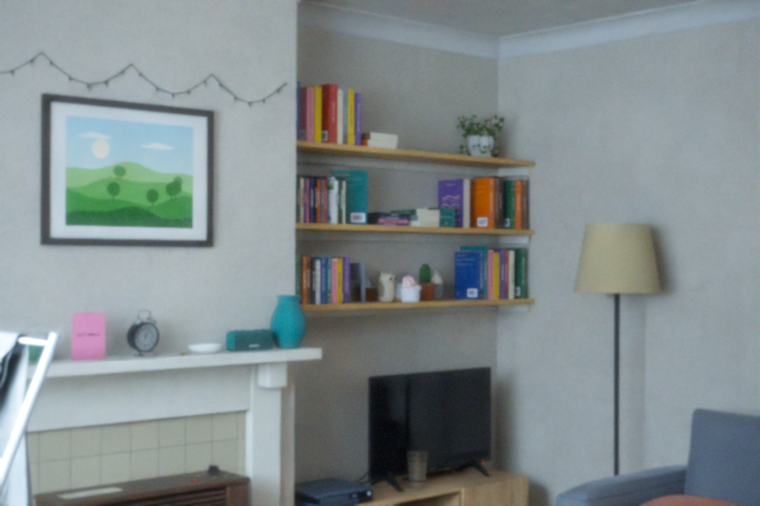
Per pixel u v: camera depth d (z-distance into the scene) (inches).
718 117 187.95
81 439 149.55
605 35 204.07
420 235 208.44
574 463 208.94
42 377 64.26
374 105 202.25
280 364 165.53
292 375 172.89
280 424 168.97
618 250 186.05
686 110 192.37
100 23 152.07
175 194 158.93
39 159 146.40
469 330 217.91
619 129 202.29
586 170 207.51
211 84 163.50
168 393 156.95
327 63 195.27
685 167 192.42
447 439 200.74
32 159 145.78
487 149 211.18
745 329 184.06
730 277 186.10
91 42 151.21
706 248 189.37
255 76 168.53
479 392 206.09
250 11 167.97
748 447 167.65
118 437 153.08
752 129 183.45
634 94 200.04
